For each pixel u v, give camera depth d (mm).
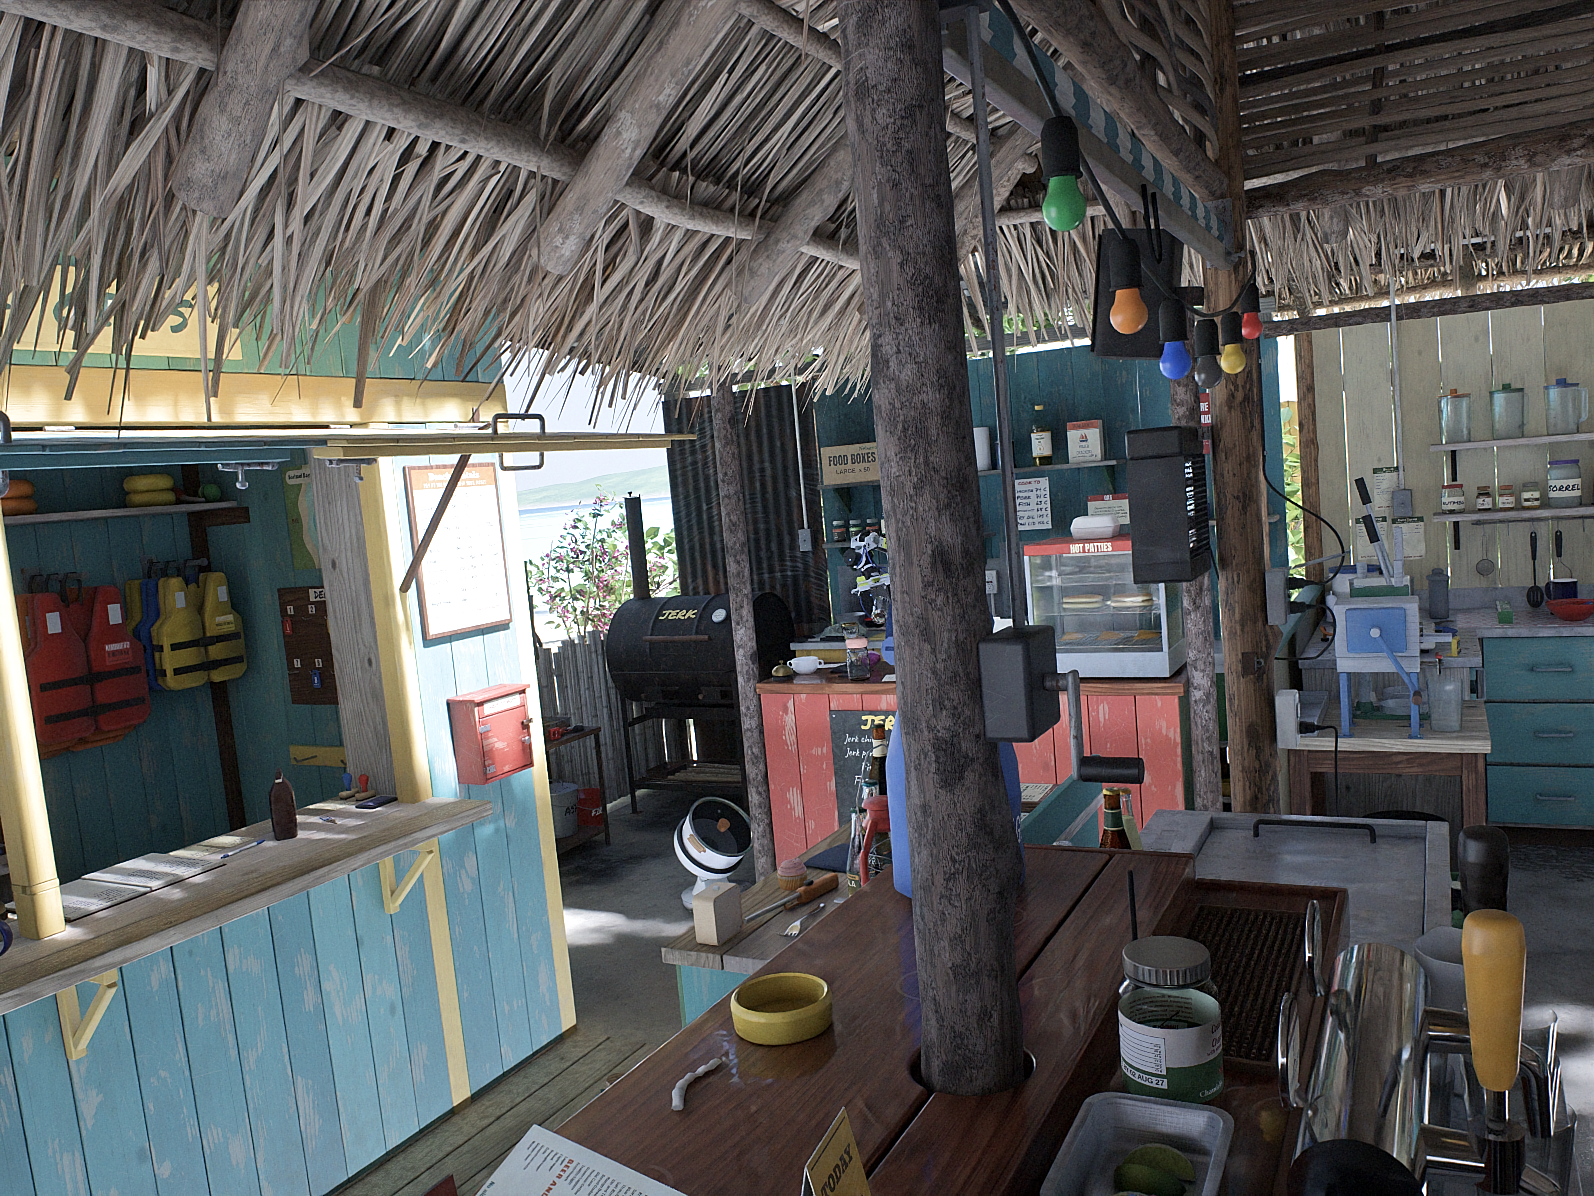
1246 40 2587
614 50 1833
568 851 5914
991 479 6250
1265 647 2660
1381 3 2447
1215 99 2516
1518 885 4351
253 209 1581
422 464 3377
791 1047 1165
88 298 1617
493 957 3555
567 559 8085
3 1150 2317
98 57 1273
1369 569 5161
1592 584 4981
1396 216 3056
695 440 7088
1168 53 2095
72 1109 2442
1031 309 3622
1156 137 2029
